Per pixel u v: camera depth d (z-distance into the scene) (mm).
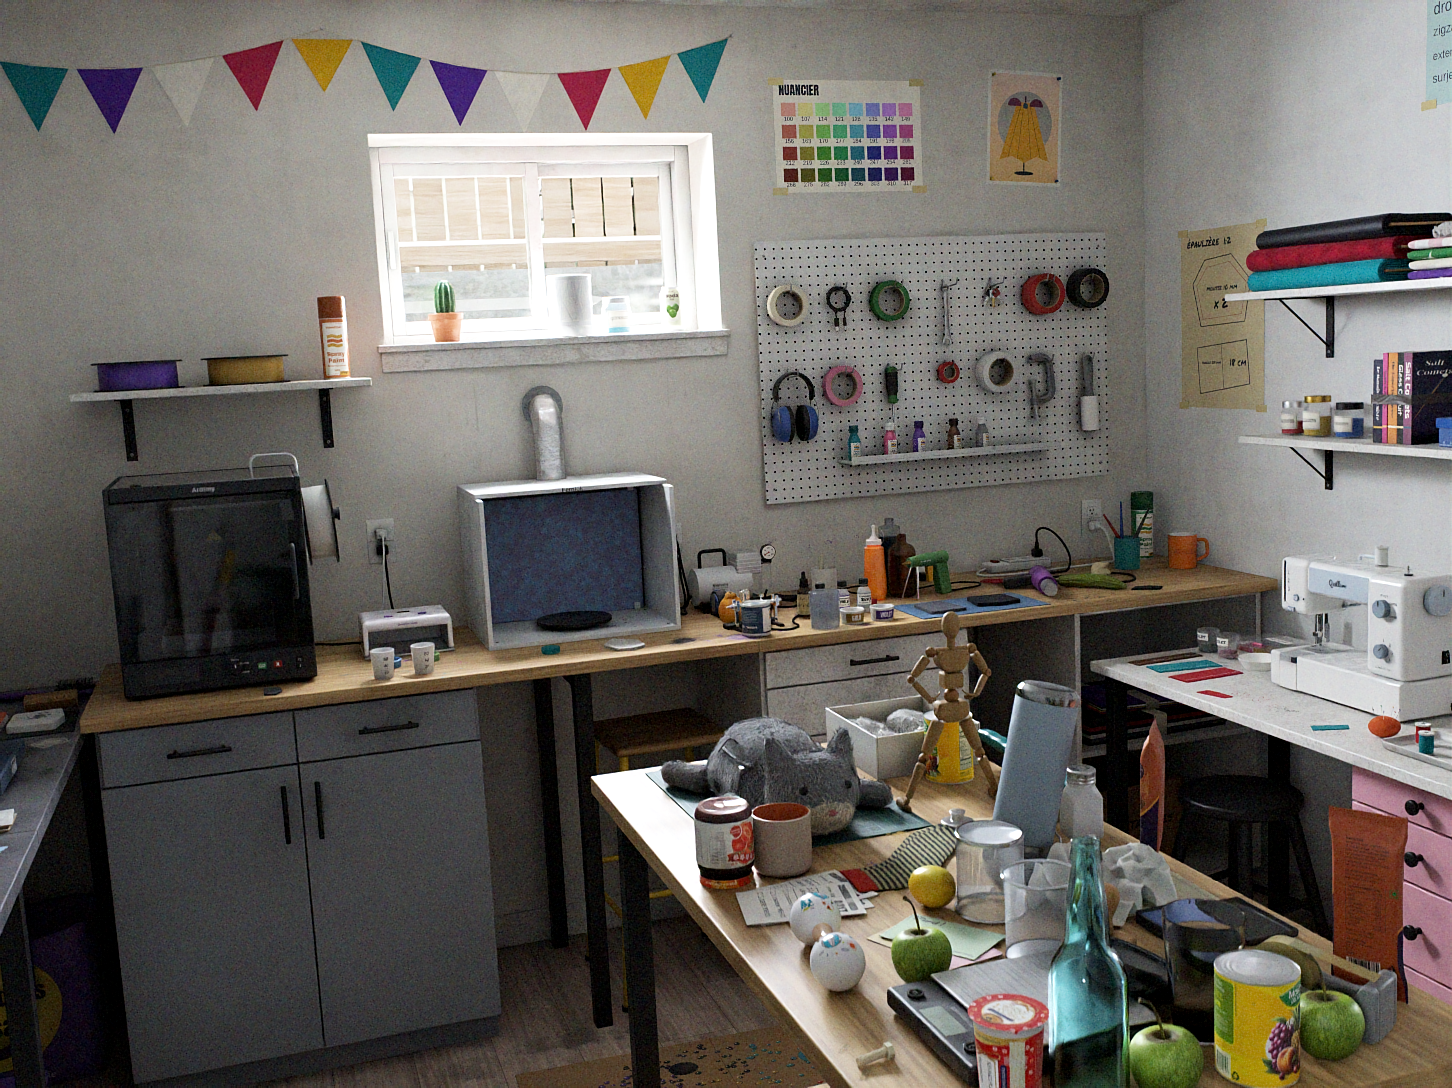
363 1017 3247
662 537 3637
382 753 3195
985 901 1783
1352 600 3111
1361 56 3438
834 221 4004
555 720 3914
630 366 3867
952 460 4179
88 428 3463
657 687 3995
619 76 3769
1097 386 4304
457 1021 3318
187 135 3458
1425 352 3185
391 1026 3270
